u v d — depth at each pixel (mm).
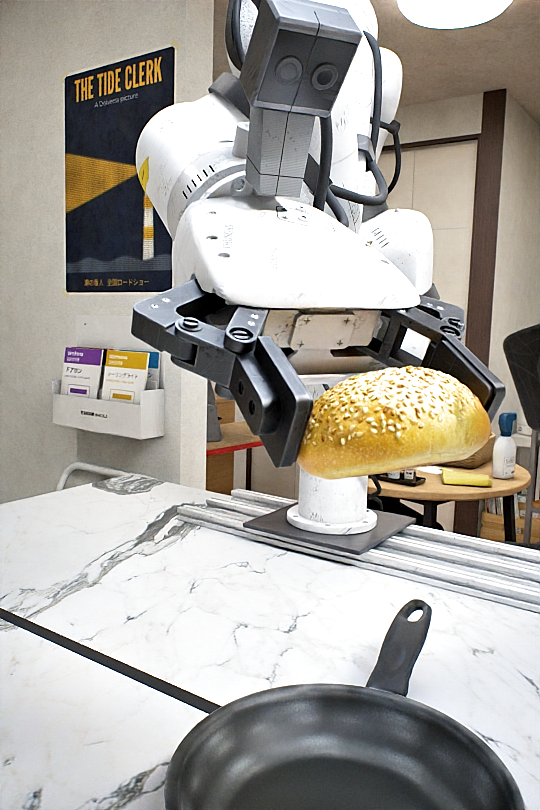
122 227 1705
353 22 290
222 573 791
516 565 789
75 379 1773
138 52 1624
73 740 470
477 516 3522
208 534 934
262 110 306
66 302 1857
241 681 555
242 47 609
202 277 285
